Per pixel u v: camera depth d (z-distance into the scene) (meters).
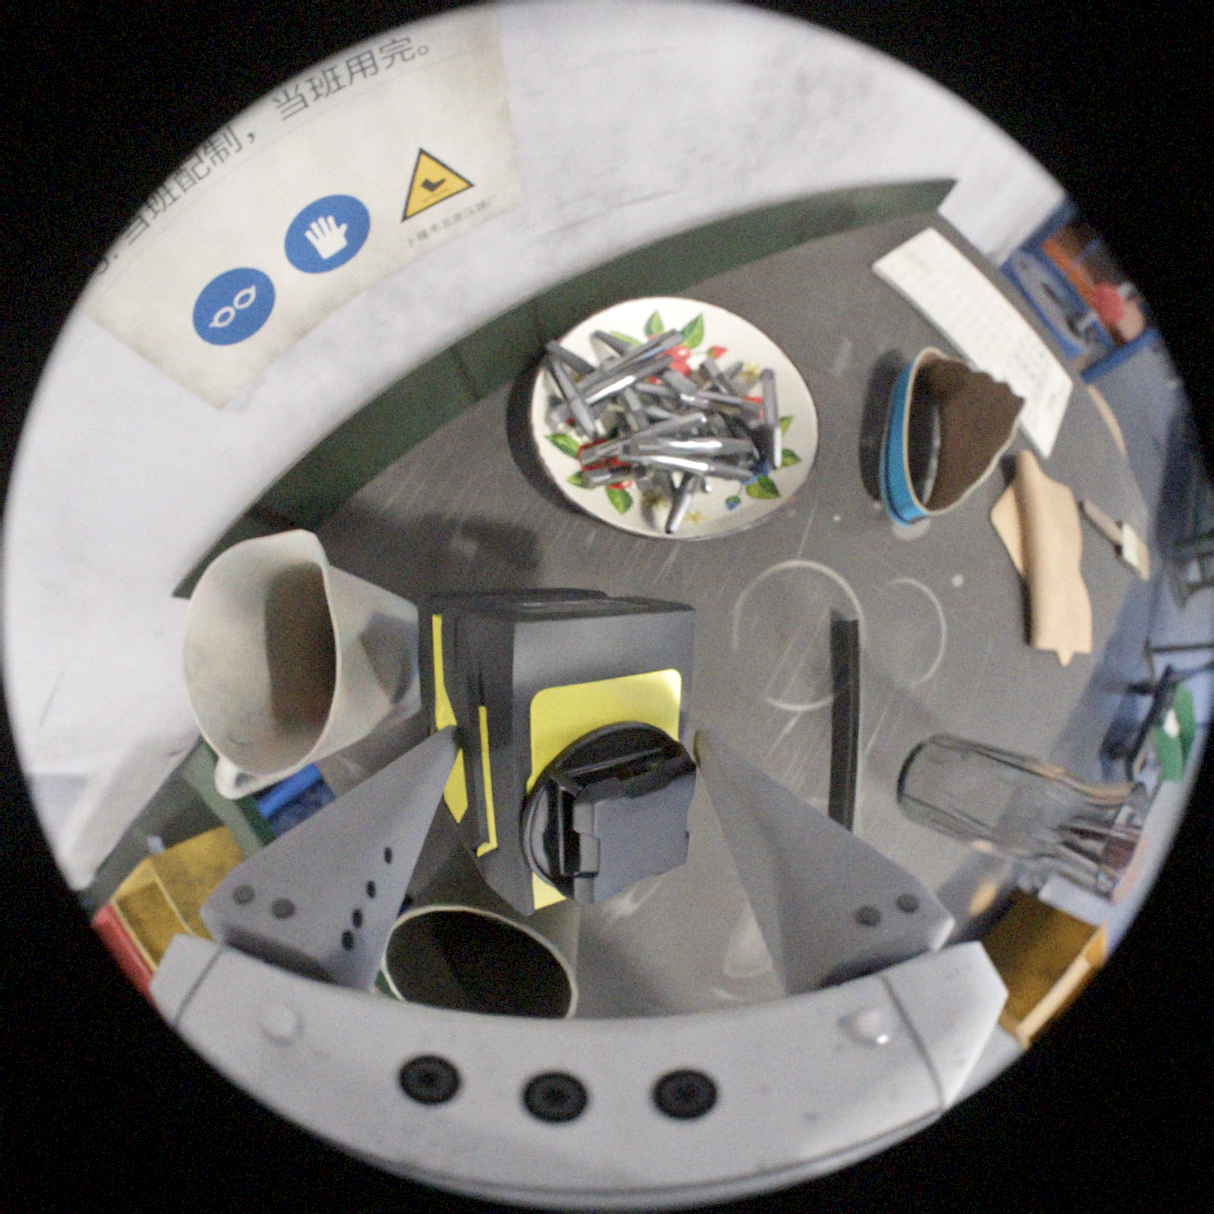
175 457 0.172
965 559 0.331
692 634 0.150
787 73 0.143
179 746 0.421
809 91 0.163
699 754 0.136
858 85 0.156
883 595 0.325
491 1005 0.195
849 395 0.345
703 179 0.237
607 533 0.325
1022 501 0.326
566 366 0.298
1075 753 1.116
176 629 0.277
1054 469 0.349
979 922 1.038
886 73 0.139
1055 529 0.316
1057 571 0.313
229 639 0.197
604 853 0.116
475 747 0.125
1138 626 1.188
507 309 0.260
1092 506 0.333
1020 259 0.727
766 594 0.323
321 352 0.202
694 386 0.267
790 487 0.284
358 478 0.311
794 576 0.325
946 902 1.053
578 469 0.299
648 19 0.090
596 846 0.115
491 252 0.218
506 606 0.146
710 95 0.156
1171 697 0.884
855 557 0.328
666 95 0.149
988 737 0.313
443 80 0.093
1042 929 0.782
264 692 0.220
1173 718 0.911
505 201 0.184
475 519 0.324
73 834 0.275
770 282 0.358
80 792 0.258
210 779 0.404
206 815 0.397
